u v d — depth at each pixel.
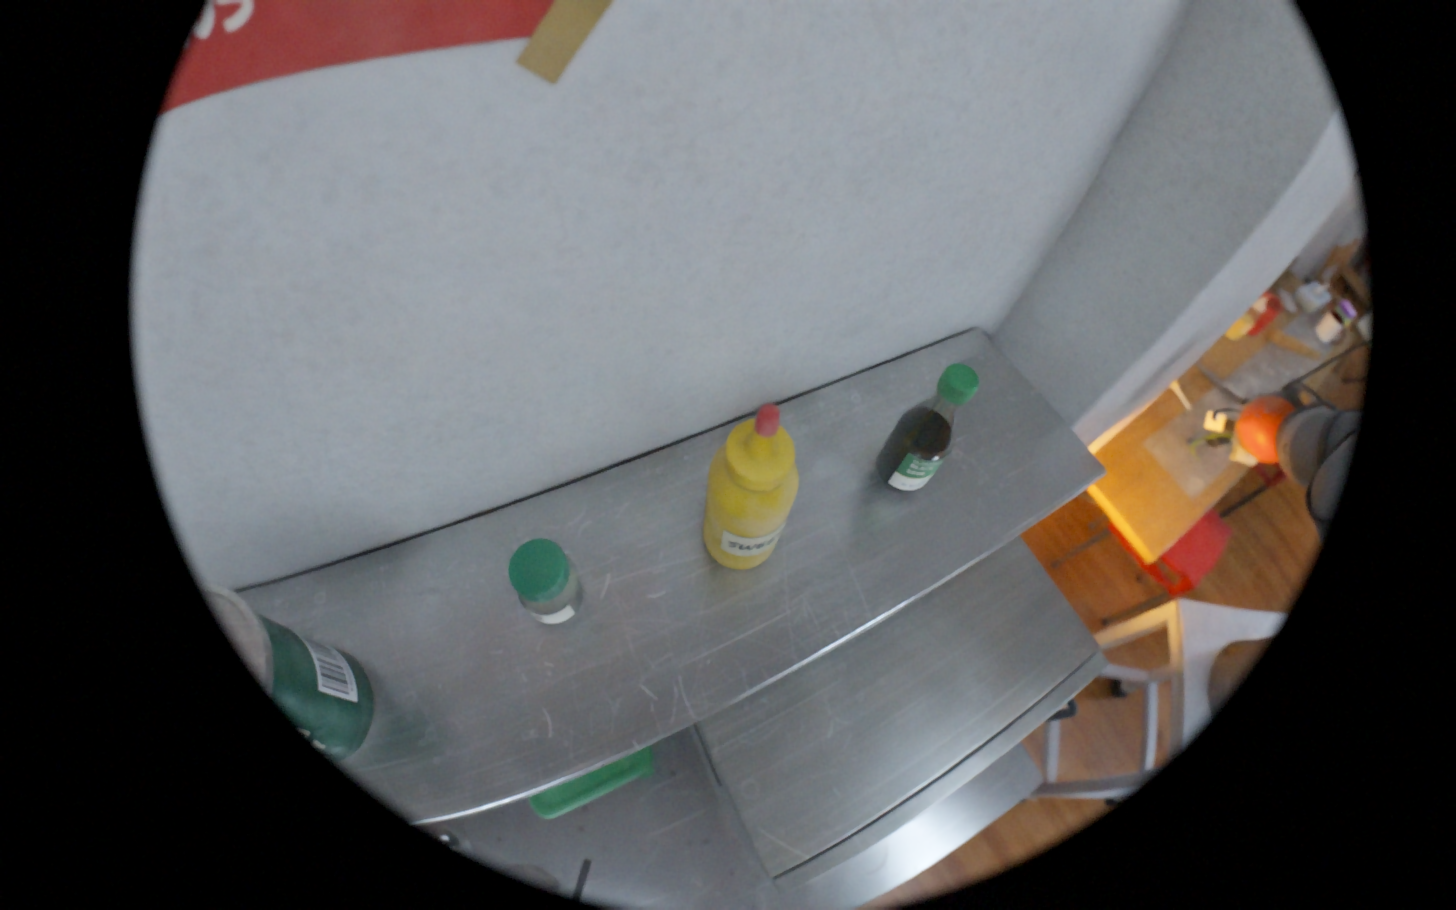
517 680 0.354
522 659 0.364
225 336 0.225
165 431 0.237
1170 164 0.446
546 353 0.339
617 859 0.630
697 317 0.384
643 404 0.433
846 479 0.489
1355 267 3.008
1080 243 0.553
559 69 0.218
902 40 0.290
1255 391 1.451
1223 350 1.557
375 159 0.209
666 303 0.358
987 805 0.710
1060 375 0.619
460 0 0.183
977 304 0.601
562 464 0.442
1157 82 0.435
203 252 0.195
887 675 0.507
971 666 0.517
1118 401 0.660
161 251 0.183
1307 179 0.372
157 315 0.198
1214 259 0.431
